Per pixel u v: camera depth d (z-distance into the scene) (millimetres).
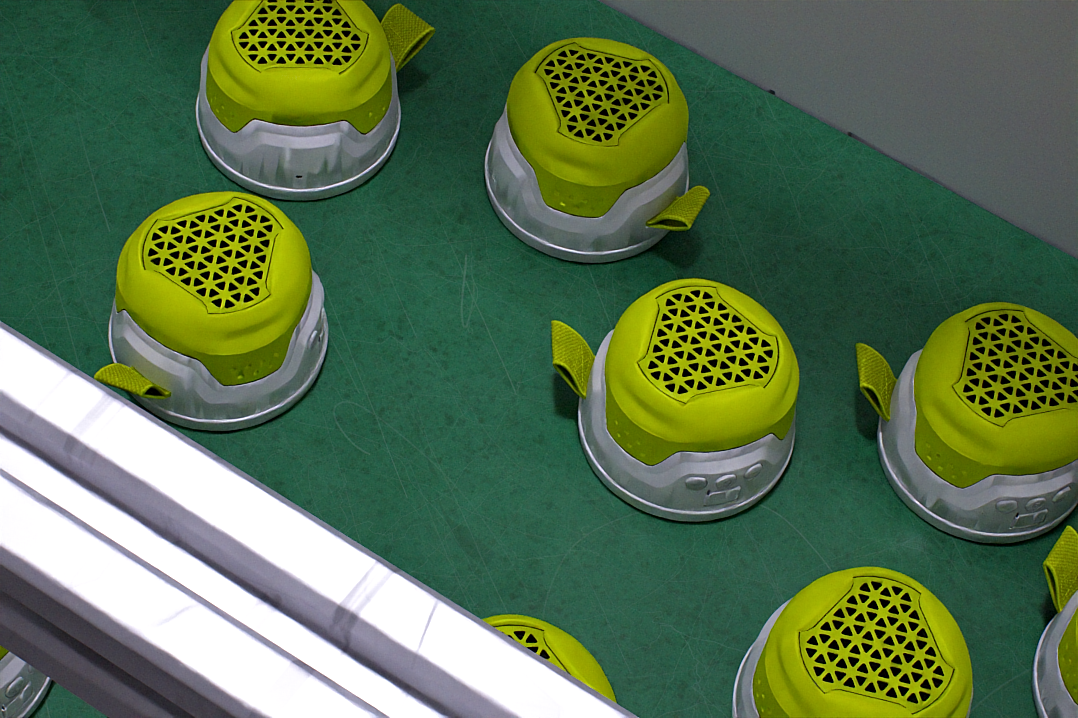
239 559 222
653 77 994
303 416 955
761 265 1015
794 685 846
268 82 973
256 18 988
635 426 913
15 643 232
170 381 927
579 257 1003
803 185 1041
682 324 922
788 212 1032
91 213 1000
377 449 949
